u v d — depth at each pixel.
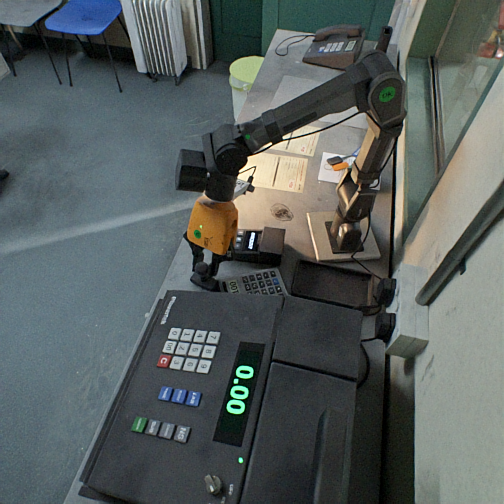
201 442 0.518
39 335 1.808
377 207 1.028
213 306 0.659
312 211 1.017
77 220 2.233
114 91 3.031
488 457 0.379
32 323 1.844
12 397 1.639
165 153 2.595
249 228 0.980
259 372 0.558
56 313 1.877
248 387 0.546
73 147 2.620
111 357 1.749
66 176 2.450
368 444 0.685
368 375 0.759
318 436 0.446
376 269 0.909
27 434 1.554
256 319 0.617
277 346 0.577
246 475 0.480
